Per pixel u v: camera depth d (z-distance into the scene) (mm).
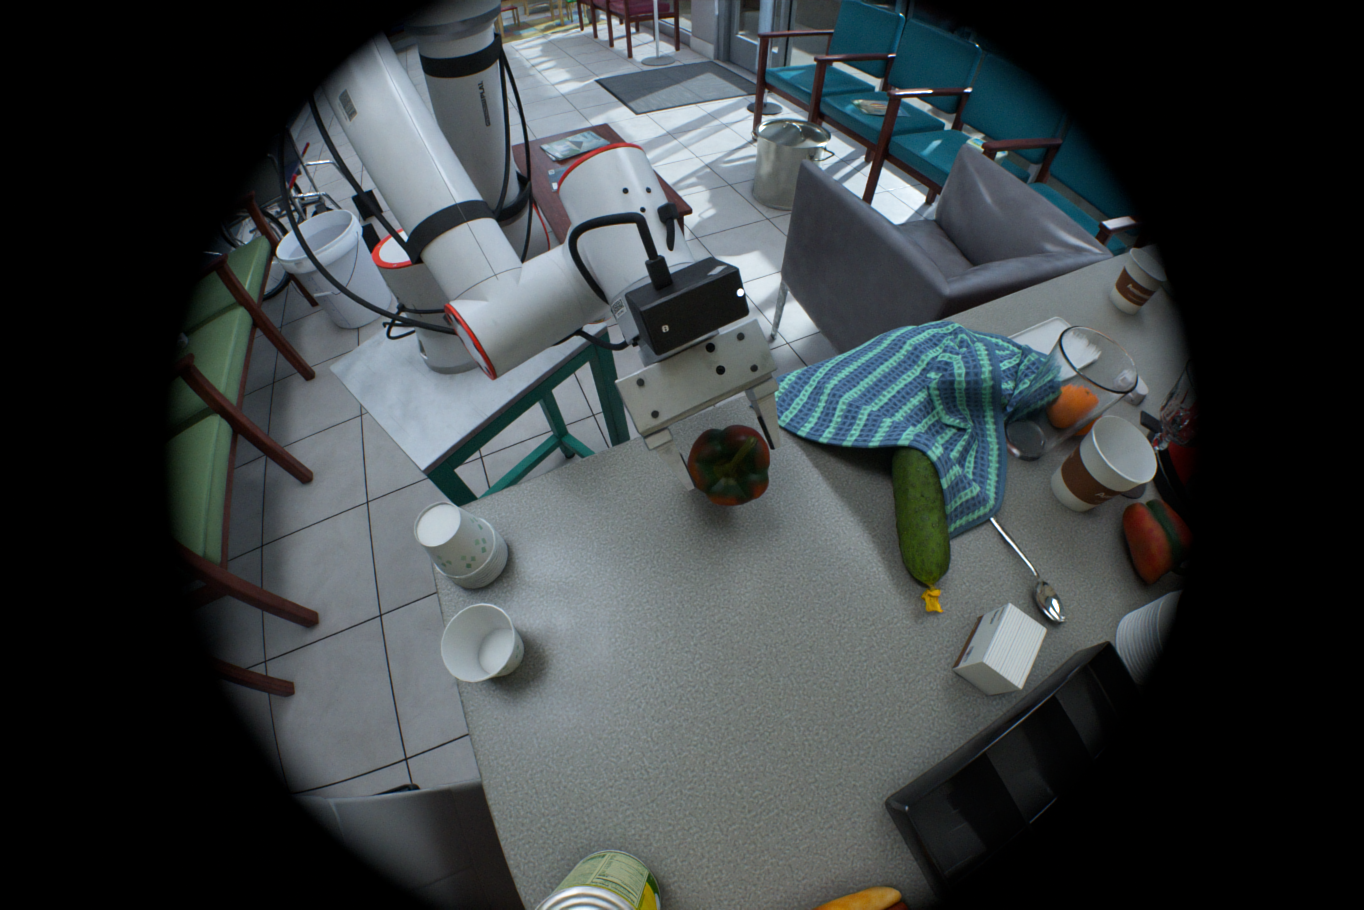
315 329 2009
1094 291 674
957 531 445
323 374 1843
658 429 374
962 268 1364
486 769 350
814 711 372
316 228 1825
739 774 348
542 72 3969
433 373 774
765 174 2313
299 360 1733
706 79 3661
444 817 503
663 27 4608
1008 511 466
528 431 1653
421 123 340
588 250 349
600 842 322
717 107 3284
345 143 3344
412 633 1269
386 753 1092
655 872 310
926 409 522
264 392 1802
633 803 337
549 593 431
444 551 373
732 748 358
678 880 307
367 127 323
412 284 630
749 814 332
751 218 2383
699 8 3811
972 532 455
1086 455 419
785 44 3215
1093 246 1088
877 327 1193
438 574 441
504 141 562
